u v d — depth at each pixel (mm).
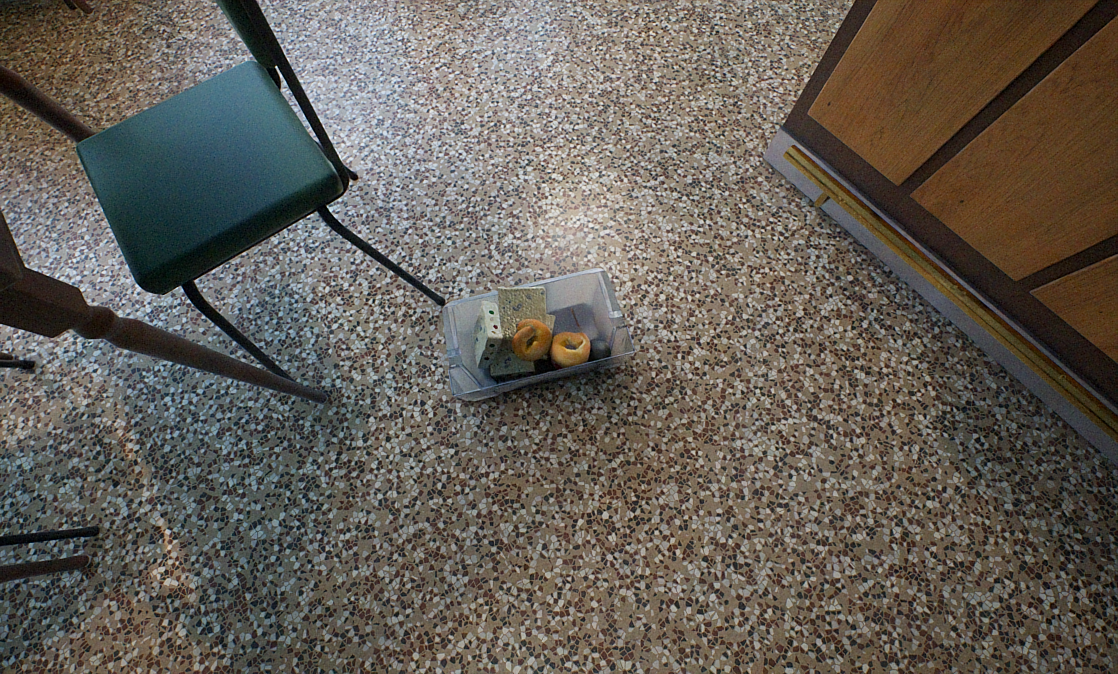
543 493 1055
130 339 630
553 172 1351
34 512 1061
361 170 1366
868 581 984
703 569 997
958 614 961
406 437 1102
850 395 1117
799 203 1301
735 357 1154
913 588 978
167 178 795
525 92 1455
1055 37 718
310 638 967
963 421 1092
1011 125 831
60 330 551
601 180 1339
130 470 1088
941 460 1063
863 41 945
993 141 868
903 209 1109
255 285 1245
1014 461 1060
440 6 1591
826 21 1535
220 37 1560
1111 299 867
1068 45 720
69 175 1379
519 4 1587
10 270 433
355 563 1013
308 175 791
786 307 1196
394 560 1014
